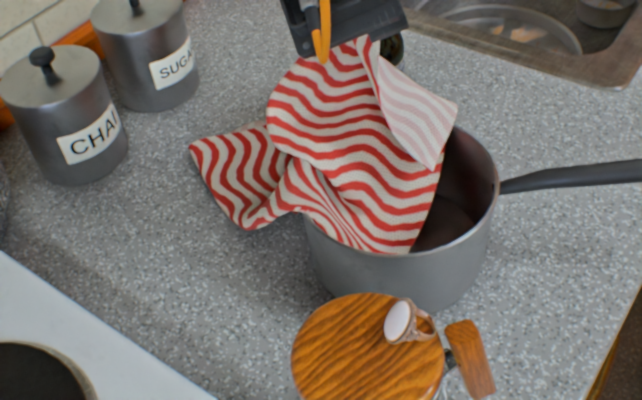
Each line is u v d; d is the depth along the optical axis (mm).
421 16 838
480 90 738
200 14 886
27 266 621
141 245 628
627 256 576
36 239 643
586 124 689
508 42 788
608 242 587
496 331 538
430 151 559
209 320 567
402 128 551
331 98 594
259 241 620
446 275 519
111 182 687
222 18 875
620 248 582
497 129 694
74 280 606
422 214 590
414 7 1158
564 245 589
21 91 629
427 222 614
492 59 773
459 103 726
